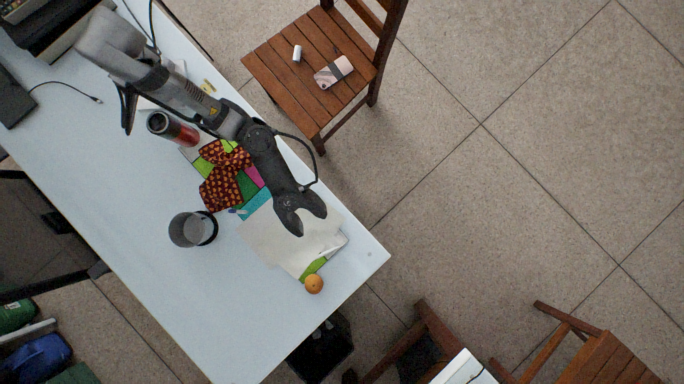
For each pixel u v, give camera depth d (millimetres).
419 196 1621
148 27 892
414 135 1640
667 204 1621
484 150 1636
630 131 1643
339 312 1569
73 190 865
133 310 1585
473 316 1587
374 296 1592
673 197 1624
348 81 1195
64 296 1589
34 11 801
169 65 838
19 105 860
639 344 1581
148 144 873
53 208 1102
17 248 900
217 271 853
